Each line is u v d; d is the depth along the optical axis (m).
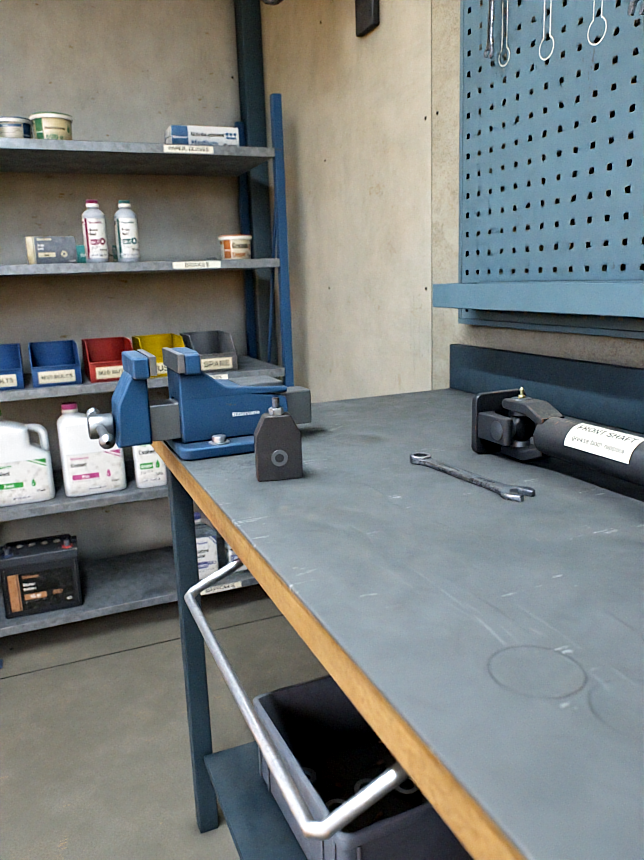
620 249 1.066
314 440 1.117
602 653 0.473
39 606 2.221
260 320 2.675
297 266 2.417
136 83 2.418
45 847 1.459
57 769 1.693
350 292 2.045
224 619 2.410
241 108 2.560
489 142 1.328
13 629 2.154
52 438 2.527
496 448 1.004
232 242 2.241
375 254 1.873
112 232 2.477
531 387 1.308
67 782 1.648
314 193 2.207
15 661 2.188
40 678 2.088
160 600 2.323
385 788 0.468
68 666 2.148
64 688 2.032
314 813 1.102
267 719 1.283
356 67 1.851
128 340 2.238
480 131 1.397
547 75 1.167
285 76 2.319
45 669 2.136
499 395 0.989
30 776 1.672
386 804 1.279
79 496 2.201
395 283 1.789
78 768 1.694
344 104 1.941
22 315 2.414
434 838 1.081
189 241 2.586
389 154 1.742
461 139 1.405
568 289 1.026
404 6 1.602
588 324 1.145
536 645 0.486
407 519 0.744
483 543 0.671
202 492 0.915
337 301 2.138
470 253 1.425
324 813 1.054
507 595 0.562
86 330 2.504
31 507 2.114
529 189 1.240
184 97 2.487
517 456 0.944
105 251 2.099
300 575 0.614
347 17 1.866
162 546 2.764
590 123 1.093
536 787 0.353
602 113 1.069
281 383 1.094
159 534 2.750
